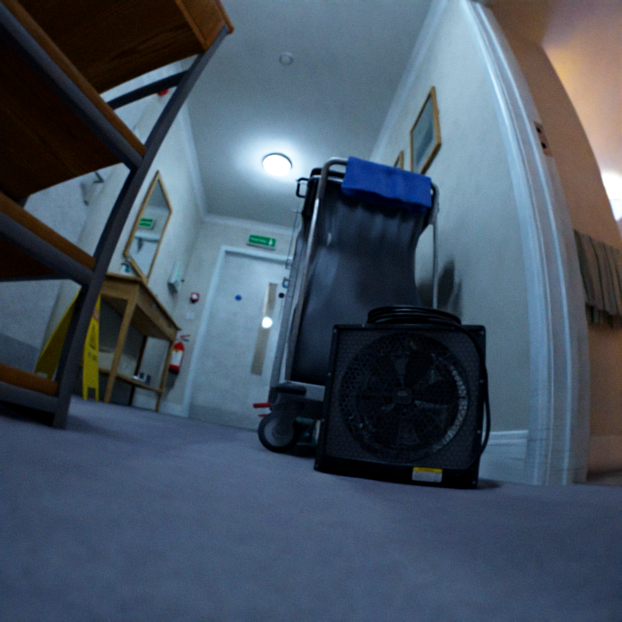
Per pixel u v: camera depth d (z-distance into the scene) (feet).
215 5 2.115
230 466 1.682
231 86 8.275
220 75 7.927
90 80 2.357
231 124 9.661
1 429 0.875
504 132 3.086
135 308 7.428
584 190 3.884
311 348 3.372
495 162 3.363
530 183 2.703
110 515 0.538
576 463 1.974
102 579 0.303
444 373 2.265
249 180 12.196
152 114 7.563
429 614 0.345
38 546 0.313
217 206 14.019
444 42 5.171
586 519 0.822
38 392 1.276
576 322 2.313
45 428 1.230
